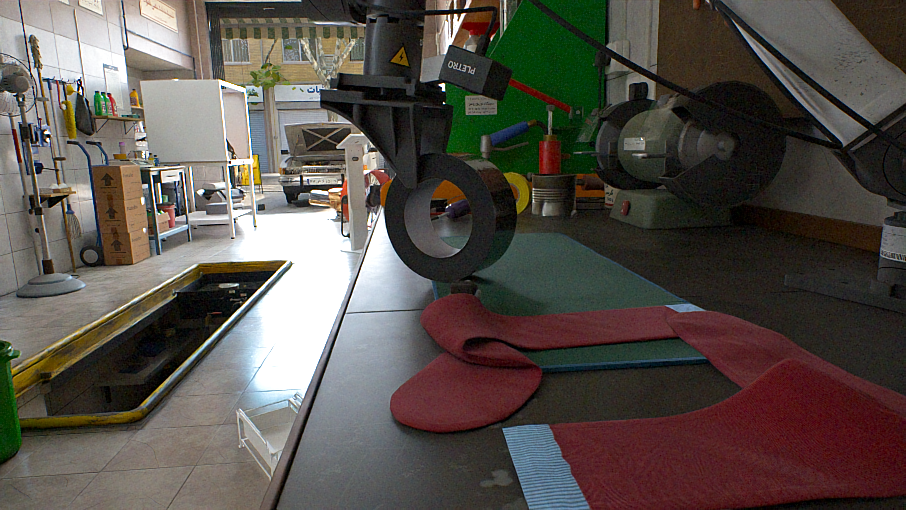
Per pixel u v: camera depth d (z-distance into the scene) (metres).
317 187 10.193
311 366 2.689
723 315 0.422
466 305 0.408
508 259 0.668
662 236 0.821
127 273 4.889
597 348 0.372
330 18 0.576
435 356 0.375
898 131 0.415
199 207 7.962
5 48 4.343
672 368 0.345
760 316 0.441
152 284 4.456
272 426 2.037
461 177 0.532
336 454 0.258
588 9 1.528
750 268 0.605
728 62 0.925
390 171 8.960
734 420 0.267
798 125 0.822
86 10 5.494
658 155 0.772
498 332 0.387
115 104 5.736
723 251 0.700
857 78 0.423
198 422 2.161
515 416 0.289
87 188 5.384
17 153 4.353
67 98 5.122
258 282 5.024
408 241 0.574
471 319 0.389
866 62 0.420
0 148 4.245
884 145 0.419
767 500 0.213
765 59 0.460
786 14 0.433
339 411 0.300
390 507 0.219
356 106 0.543
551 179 1.070
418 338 0.411
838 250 0.688
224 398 2.365
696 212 0.887
